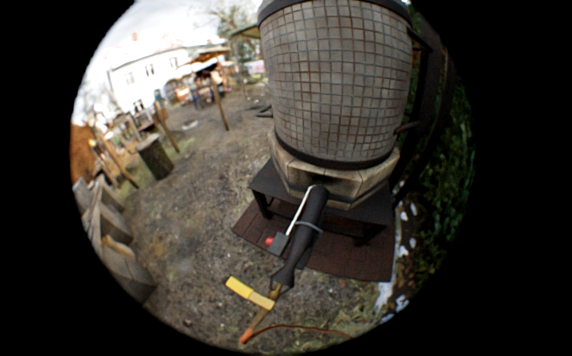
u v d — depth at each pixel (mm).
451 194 252
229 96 4863
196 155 1678
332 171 385
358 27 153
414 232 483
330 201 450
